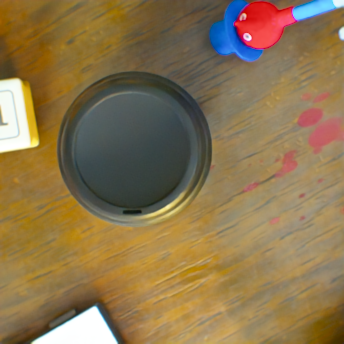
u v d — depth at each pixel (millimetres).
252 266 466
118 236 467
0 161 468
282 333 467
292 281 465
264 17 426
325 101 461
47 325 471
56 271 469
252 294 466
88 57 464
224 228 465
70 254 469
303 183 463
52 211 468
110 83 359
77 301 470
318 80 461
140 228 467
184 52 462
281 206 464
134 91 358
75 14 463
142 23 462
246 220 465
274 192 464
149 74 368
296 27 460
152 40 463
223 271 466
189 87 463
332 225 464
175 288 468
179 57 462
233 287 467
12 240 469
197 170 357
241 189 464
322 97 461
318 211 463
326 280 465
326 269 465
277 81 461
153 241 467
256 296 466
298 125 462
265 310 467
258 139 463
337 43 460
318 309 466
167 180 359
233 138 463
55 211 468
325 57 460
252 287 466
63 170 368
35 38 465
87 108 358
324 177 463
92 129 360
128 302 469
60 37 464
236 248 466
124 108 360
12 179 468
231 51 449
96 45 464
